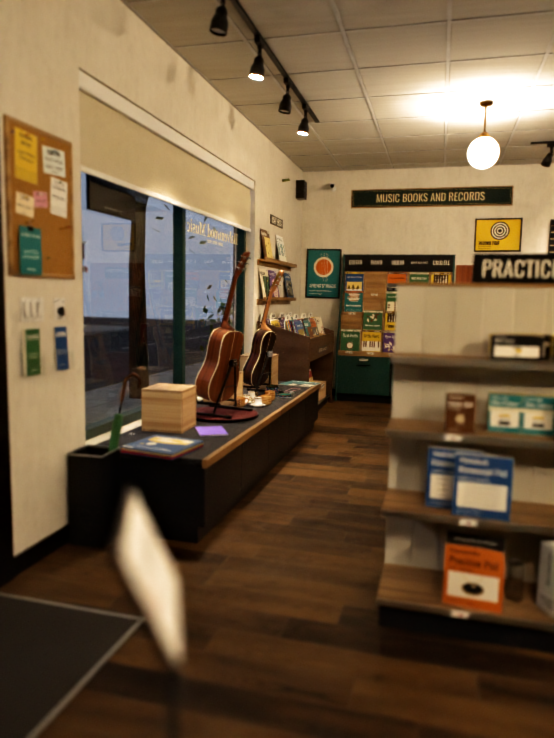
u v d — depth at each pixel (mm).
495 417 2324
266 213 6296
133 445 3191
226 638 2272
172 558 2953
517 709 1910
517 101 4903
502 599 2237
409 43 3840
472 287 2428
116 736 1757
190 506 3124
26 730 1766
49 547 2963
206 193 4786
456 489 2285
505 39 3752
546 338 2297
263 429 4098
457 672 2094
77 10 2974
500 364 2250
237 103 5104
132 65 3511
